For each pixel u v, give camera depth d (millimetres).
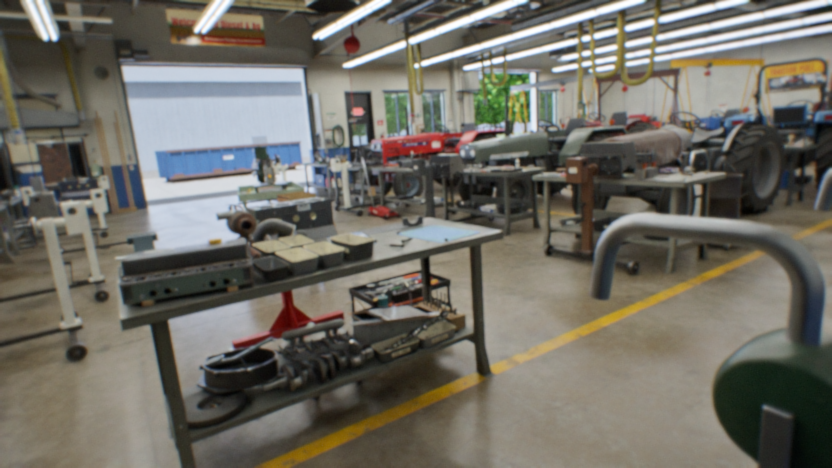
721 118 15984
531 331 3257
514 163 8035
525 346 3040
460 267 4925
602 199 6720
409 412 2407
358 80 15662
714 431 2094
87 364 3250
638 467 1911
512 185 7584
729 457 1930
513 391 2530
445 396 2529
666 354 2805
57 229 9852
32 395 2872
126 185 11961
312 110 14909
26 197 6368
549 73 20586
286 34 14182
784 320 3141
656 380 2535
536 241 5802
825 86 7236
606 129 8480
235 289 1855
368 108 16175
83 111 11703
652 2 11025
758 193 6408
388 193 11913
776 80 16931
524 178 7543
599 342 3021
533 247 5524
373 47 15810
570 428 2188
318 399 2592
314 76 14821
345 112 15552
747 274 4078
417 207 9248
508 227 6219
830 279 3819
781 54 16691
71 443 2355
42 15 7586
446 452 2086
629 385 2506
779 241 426
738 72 17881
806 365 400
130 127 12188
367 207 9744
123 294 1719
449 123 17947
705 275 4129
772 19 15990
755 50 17313
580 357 2845
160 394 2772
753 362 428
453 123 18047
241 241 1940
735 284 3862
